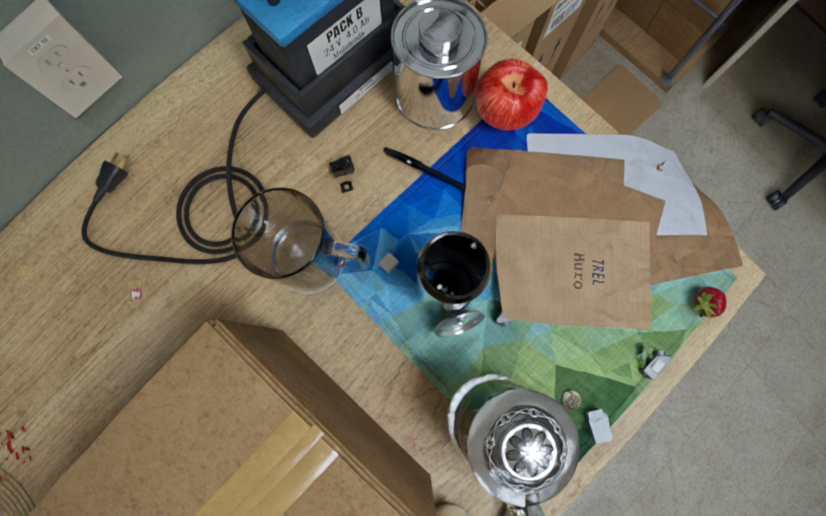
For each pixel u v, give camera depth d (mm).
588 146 601
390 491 349
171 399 352
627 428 538
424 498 411
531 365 551
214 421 350
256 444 347
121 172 578
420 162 587
